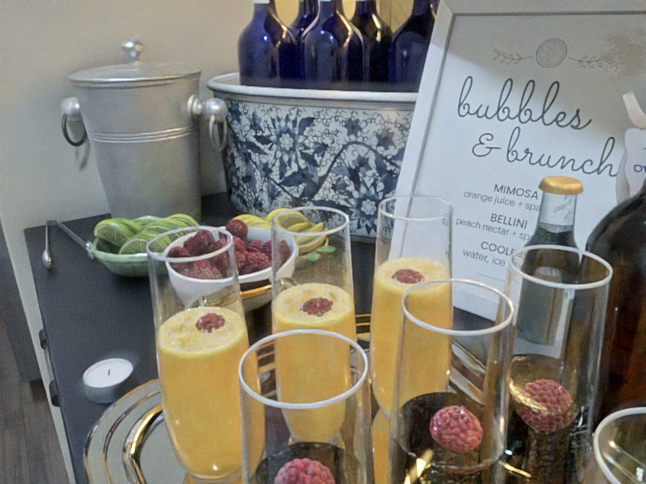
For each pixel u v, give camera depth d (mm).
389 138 660
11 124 770
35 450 1682
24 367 1847
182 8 831
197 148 769
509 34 556
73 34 772
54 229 811
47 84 776
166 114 700
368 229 720
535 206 531
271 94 695
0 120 762
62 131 764
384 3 978
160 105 691
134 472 373
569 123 517
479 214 564
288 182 743
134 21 805
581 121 511
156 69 698
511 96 552
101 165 733
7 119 765
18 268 834
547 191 412
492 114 562
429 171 600
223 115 728
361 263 679
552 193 409
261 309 582
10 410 1855
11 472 1604
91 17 776
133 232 660
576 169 511
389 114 648
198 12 844
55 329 555
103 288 635
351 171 695
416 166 601
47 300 612
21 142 783
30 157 794
